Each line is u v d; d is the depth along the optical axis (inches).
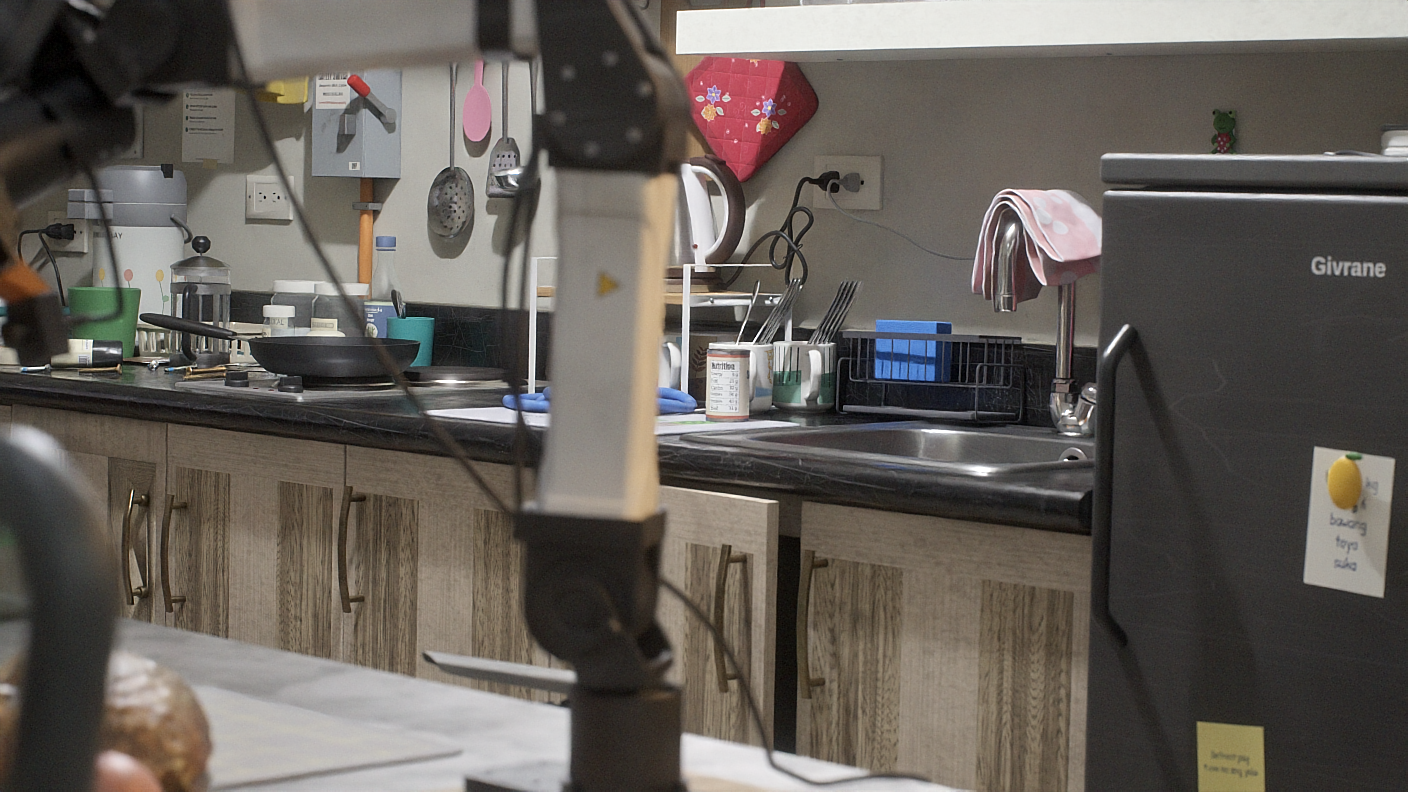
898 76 154.74
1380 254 106.44
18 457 35.58
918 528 124.46
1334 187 107.98
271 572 156.73
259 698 79.00
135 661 64.72
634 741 62.95
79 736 35.22
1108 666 115.70
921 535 124.35
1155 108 143.11
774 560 128.60
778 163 161.06
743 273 163.19
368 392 160.63
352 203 185.75
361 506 151.11
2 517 35.43
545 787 64.68
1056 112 147.41
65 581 34.79
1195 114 141.46
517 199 62.48
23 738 35.23
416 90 182.72
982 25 138.79
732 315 163.89
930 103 153.24
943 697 123.77
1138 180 114.03
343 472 152.10
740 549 129.68
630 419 62.79
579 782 63.57
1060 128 147.26
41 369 173.67
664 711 63.20
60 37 65.39
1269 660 110.35
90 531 35.07
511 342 175.83
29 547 35.00
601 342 62.79
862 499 125.49
